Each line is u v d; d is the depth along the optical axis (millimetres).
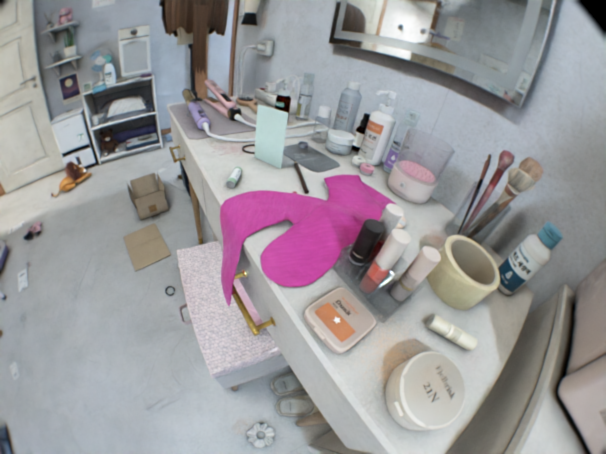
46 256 972
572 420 83
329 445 483
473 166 379
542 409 103
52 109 1280
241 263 356
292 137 540
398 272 283
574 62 115
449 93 357
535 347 200
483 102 306
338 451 399
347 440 227
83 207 1298
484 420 168
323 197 373
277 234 302
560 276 262
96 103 1546
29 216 1152
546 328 207
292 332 257
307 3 524
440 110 392
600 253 180
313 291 249
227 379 505
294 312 230
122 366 723
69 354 679
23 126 1072
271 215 321
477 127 339
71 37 891
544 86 189
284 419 704
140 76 1421
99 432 512
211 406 700
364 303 246
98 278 967
